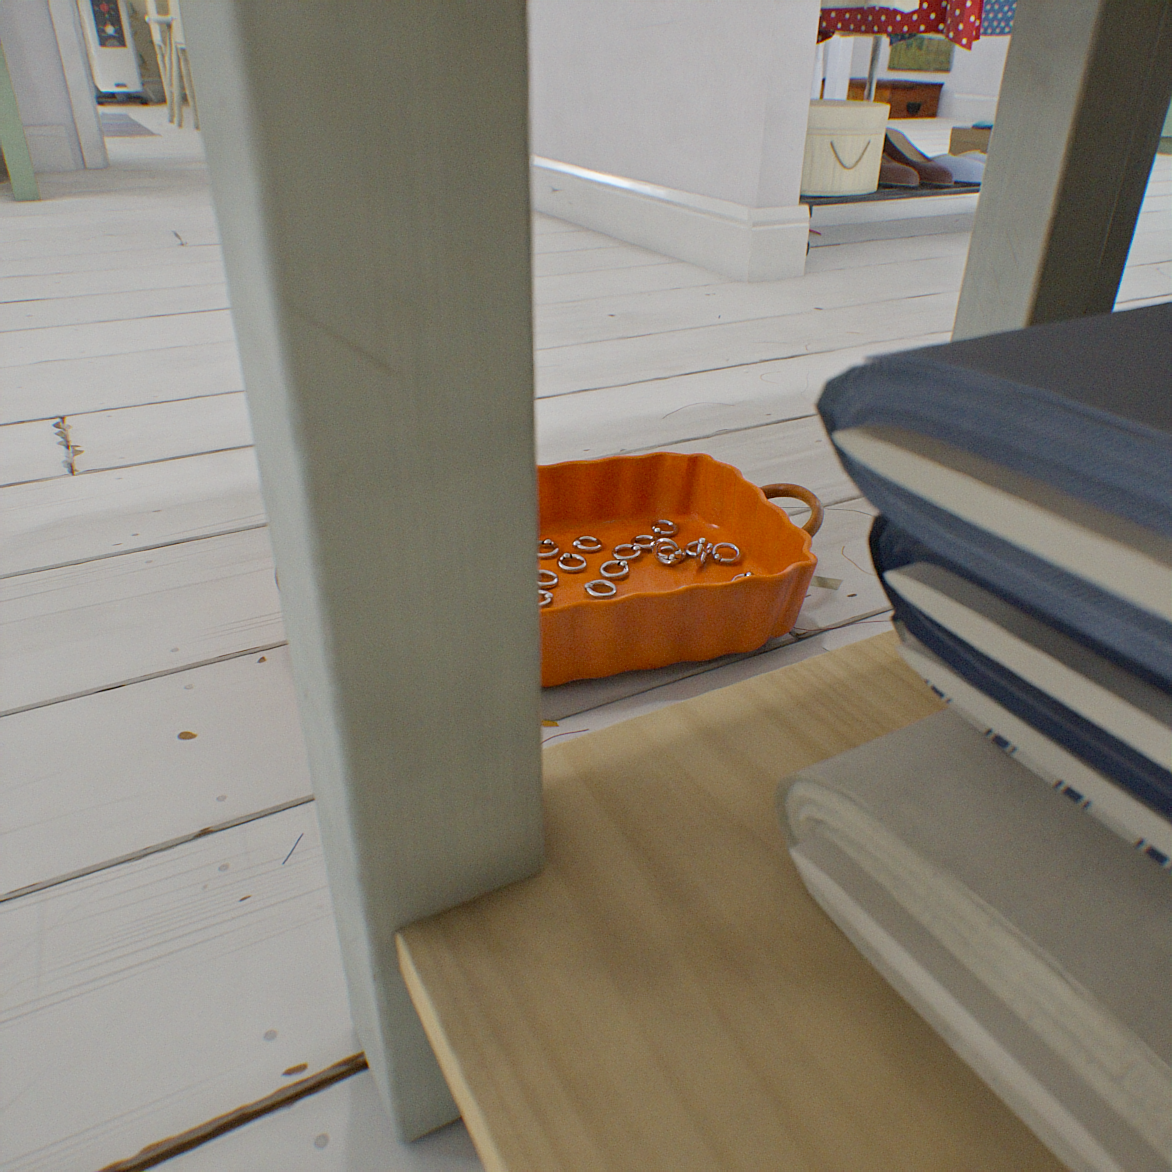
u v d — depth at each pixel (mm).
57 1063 428
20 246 2001
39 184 2777
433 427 260
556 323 1537
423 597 282
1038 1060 261
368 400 248
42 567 821
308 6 203
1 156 2944
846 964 328
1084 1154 247
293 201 218
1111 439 211
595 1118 280
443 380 255
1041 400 222
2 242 2037
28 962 474
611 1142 274
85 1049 434
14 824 556
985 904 276
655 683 689
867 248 2130
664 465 875
